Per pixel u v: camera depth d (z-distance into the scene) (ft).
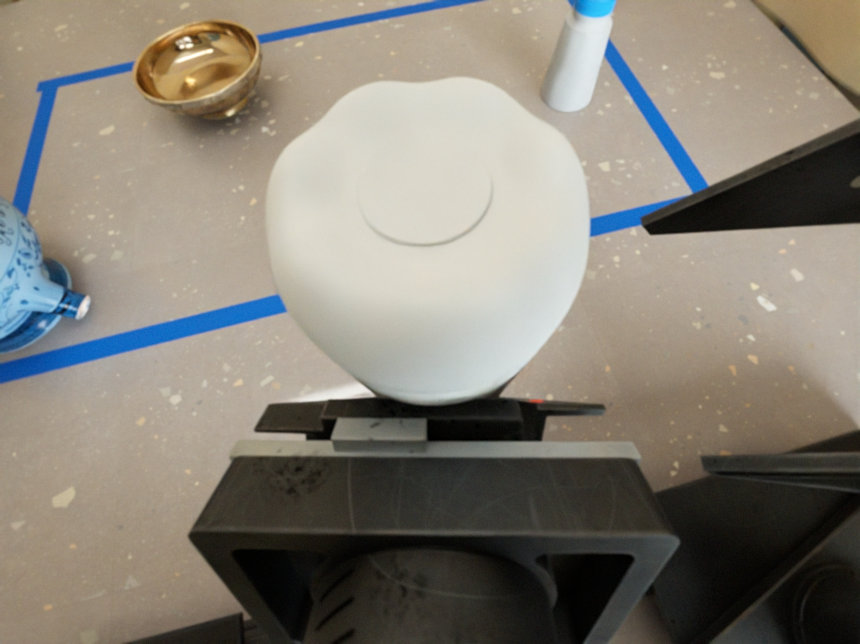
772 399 0.960
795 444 0.917
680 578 0.697
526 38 1.530
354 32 1.583
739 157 1.262
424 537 0.224
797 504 0.736
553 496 0.242
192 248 1.195
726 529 0.725
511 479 0.254
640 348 1.023
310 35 1.586
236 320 1.094
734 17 1.547
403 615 0.197
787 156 0.370
